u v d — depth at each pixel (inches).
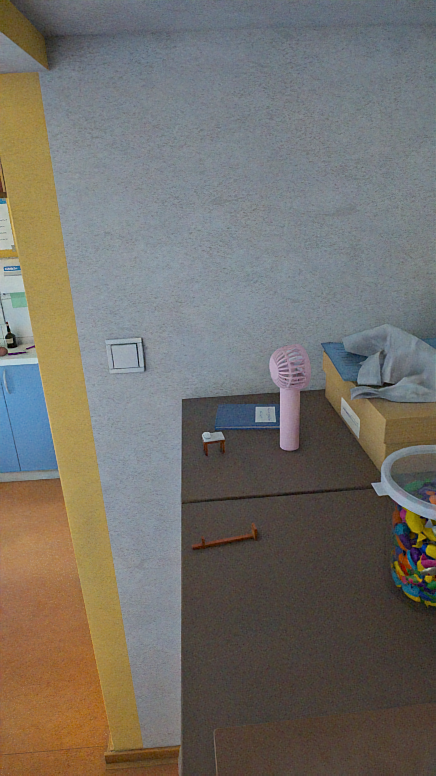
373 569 25.89
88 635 85.96
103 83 37.84
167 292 44.08
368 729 9.62
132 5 30.99
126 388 47.14
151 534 53.49
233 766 9.11
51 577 99.17
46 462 128.55
